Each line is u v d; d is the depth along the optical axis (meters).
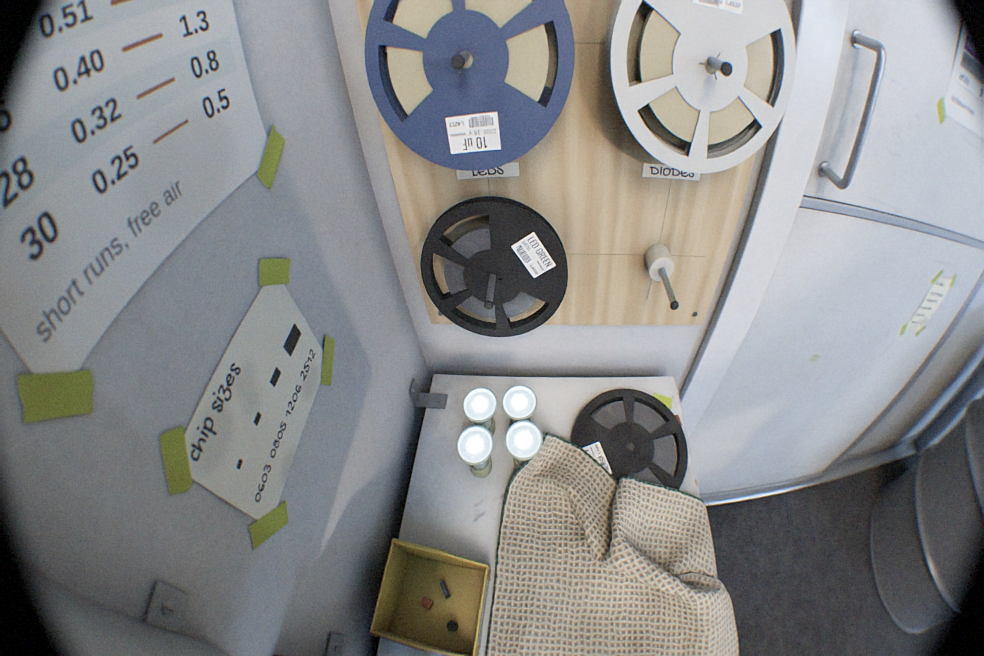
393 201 0.404
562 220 0.384
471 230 0.365
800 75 0.225
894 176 0.274
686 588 0.285
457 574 0.368
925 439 0.775
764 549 0.851
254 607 0.173
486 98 0.258
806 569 0.753
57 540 0.054
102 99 0.080
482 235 0.364
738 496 0.997
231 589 0.157
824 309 0.449
